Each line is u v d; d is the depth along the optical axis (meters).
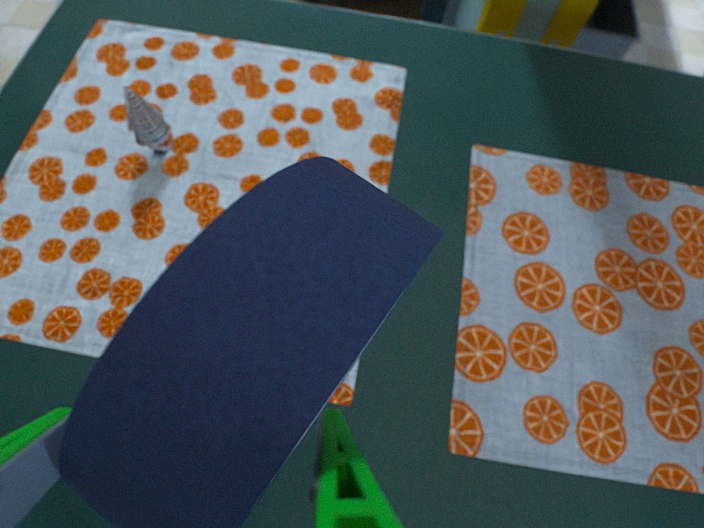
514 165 0.383
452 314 0.326
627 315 0.332
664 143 0.405
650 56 1.608
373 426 0.291
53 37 0.417
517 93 0.419
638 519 0.276
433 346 0.315
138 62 0.407
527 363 0.313
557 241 0.354
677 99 0.429
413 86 0.414
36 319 0.306
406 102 0.406
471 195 0.368
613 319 0.330
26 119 0.376
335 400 0.296
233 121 0.384
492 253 0.347
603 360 0.317
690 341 0.326
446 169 0.378
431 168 0.377
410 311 0.325
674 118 0.419
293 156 0.373
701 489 0.284
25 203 0.342
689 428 0.300
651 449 0.293
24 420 0.280
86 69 0.401
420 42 0.439
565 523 0.274
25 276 0.318
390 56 0.429
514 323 0.325
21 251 0.326
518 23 0.537
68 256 0.326
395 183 0.369
